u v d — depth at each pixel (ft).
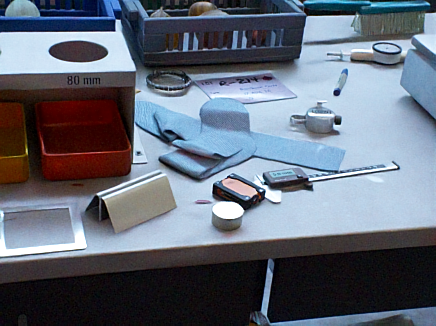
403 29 5.463
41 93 3.868
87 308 3.290
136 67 4.659
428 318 5.991
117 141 3.843
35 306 3.219
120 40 3.701
